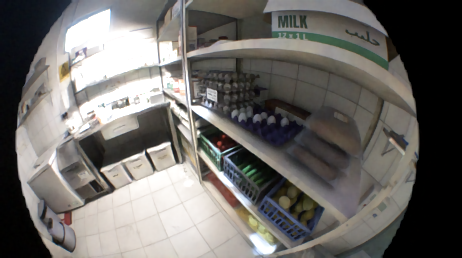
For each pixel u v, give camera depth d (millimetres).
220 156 770
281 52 269
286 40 195
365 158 328
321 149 273
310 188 275
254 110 633
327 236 212
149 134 1655
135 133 1661
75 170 728
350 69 130
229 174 758
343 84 359
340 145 218
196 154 1097
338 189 245
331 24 116
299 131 532
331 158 248
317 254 514
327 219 591
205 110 739
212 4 414
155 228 927
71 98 761
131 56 1098
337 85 393
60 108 658
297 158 380
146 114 1640
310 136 308
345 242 371
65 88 621
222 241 869
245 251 772
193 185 1404
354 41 89
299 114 547
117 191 1216
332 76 397
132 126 1067
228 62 1022
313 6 102
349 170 293
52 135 634
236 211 919
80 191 811
